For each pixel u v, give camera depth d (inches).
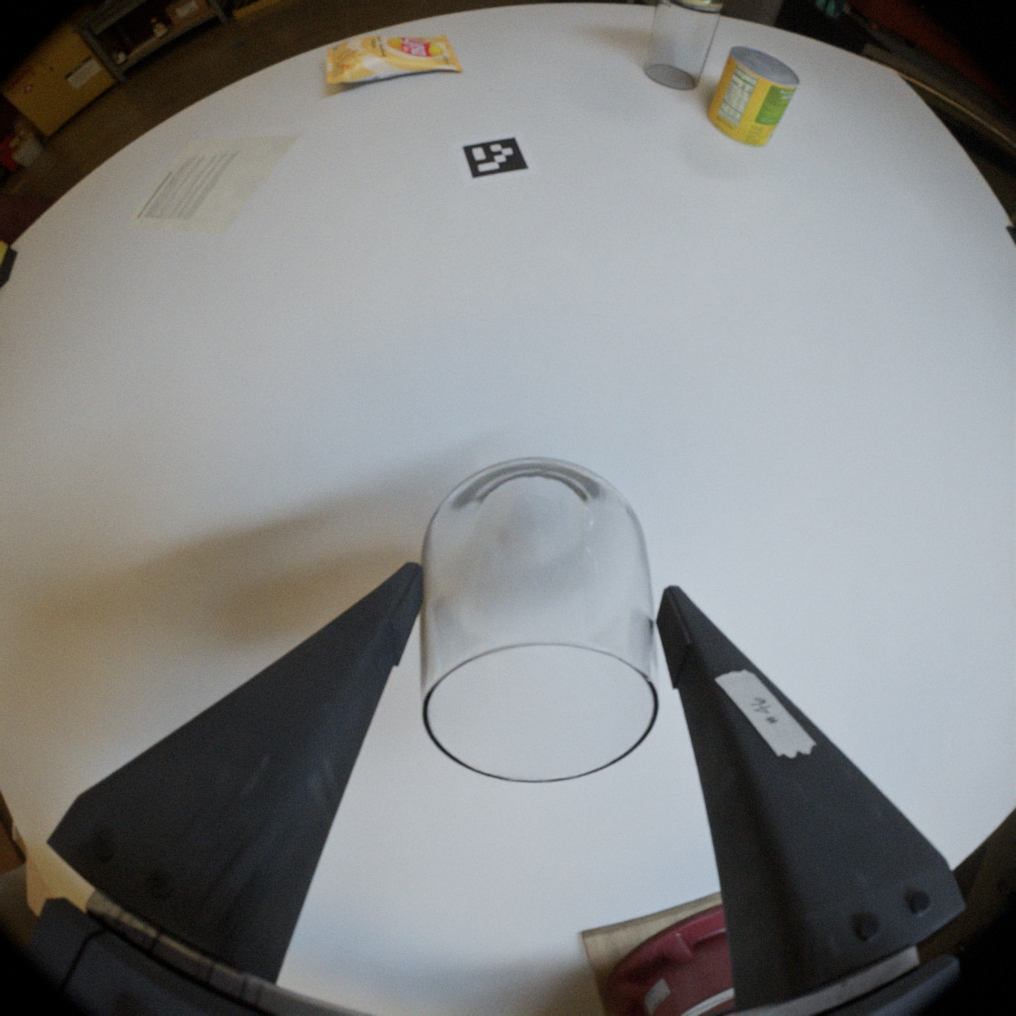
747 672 3.58
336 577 12.96
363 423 13.37
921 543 12.17
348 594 12.90
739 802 2.50
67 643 13.19
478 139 14.37
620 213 13.76
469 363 13.40
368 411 13.40
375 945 11.58
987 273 13.05
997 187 49.42
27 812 12.42
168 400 13.85
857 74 14.84
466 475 13.08
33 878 24.56
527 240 13.76
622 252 13.59
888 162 13.87
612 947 10.81
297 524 13.17
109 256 15.00
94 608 13.26
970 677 11.42
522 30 15.34
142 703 12.83
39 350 14.79
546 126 14.34
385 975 11.38
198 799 2.03
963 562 11.95
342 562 13.00
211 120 15.69
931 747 11.27
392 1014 11.05
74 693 12.98
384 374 13.49
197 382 13.84
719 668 3.68
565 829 11.93
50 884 11.84
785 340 13.08
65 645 13.19
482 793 12.16
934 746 11.26
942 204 13.54
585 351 13.29
